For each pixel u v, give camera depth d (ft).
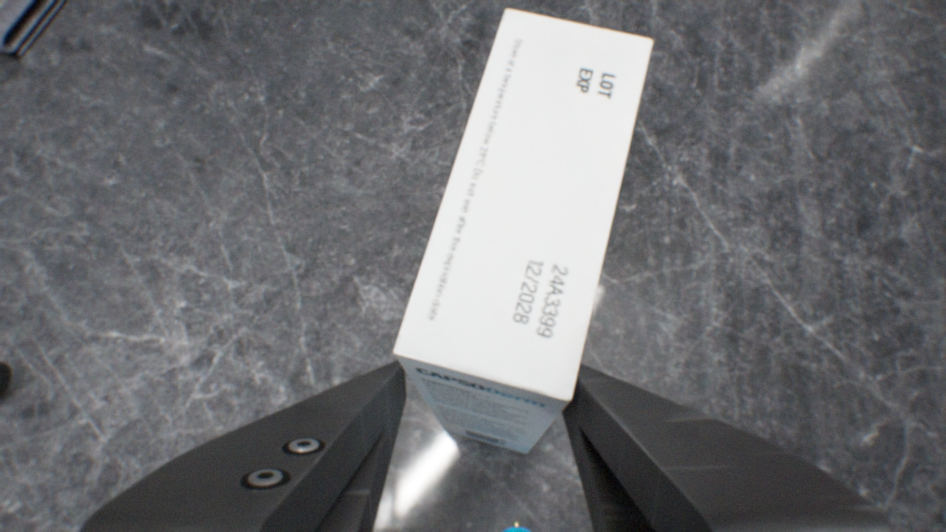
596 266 0.425
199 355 0.912
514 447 0.814
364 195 0.993
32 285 0.951
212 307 0.936
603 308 0.926
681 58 1.070
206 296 0.941
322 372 0.901
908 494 0.834
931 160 0.998
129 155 1.024
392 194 0.993
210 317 0.930
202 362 0.908
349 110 1.046
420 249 0.961
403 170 1.007
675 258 0.950
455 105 1.046
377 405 0.390
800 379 0.887
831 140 1.013
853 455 0.852
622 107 0.466
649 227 0.968
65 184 1.008
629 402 0.359
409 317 0.415
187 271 0.955
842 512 0.230
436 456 0.860
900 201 0.976
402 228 0.973
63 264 0.962
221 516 0.233
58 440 0.875
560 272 0.423
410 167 1.009
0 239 0.978
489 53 1.080
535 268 0.424
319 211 0.985
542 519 0.831
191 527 0.228
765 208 0.975
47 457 0.867
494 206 0.440
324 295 0.939
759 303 0.925
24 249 0.971
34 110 1.055
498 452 0.860
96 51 1.094
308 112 1.046
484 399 0.490
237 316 0.930
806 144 1.011
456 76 1.065
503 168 0.450
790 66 1.061
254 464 0.279
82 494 0.850
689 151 1.010
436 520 0.833
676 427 0.318
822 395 0.879
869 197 0.979
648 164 1.004
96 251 0.968
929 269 0.938
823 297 0.926
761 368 0.893
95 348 0.917
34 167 1.019
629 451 0.313
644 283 0.938
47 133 1.040
